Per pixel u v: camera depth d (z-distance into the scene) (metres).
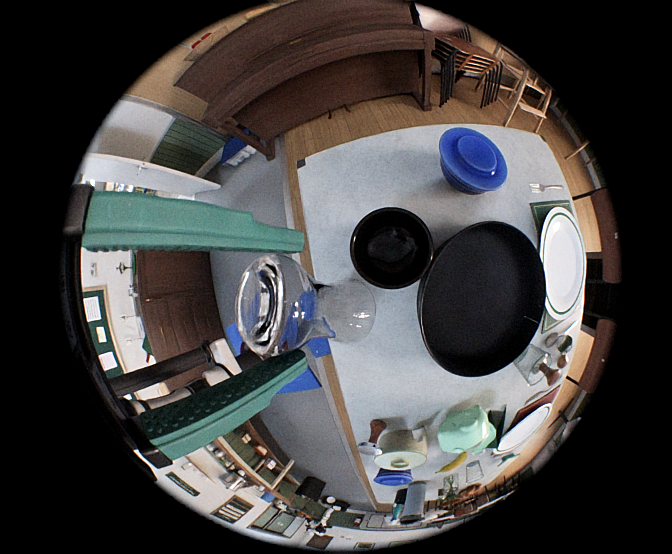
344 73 0.627
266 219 1.285
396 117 0.911
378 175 0.299
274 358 0.086
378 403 0.321
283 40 0.251
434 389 0.281
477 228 0.242
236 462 0.790
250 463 1.231
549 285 0.173
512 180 0.204
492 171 0.163
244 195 1.368
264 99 0.733
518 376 0.206
